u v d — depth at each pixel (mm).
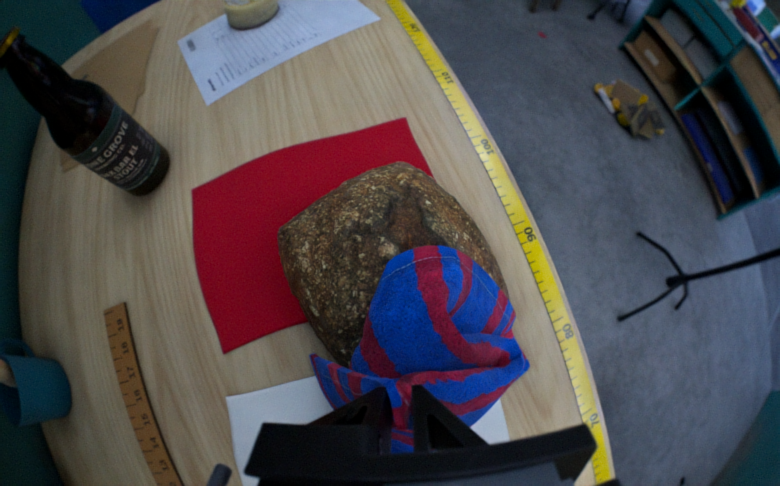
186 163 284
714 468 772
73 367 219
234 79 314
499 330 189
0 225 221
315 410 228
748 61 608
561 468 55
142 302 245
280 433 69
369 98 308
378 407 94
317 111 302
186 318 243
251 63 321
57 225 261
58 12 305
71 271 248
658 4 1035
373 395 106
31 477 123
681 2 833
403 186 206
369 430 70
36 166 284
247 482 206
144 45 337
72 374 217
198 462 208
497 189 283
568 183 1184
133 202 271
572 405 231
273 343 242
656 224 1153
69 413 203
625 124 1260
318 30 338
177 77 318
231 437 217
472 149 295
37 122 313
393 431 172
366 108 304
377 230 179
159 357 232
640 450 874
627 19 1644
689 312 1040
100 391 216
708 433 854
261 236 265
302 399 229
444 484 54
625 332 1019
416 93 311
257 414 224
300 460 61
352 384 138
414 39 335
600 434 221
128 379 219
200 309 246
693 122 1211
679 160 1270
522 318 252
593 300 1053
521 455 55
